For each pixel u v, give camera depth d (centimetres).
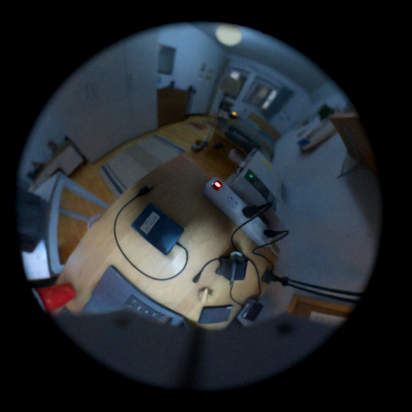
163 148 122.3
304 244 19.1
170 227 18.5
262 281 20.4
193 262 18.4
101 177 79.6
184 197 23.2
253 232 21.4
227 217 24.6
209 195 23.3
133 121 85.1
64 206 45.7
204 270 18.3
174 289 15.0
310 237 18.1
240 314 13.5
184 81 90.3
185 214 21.8
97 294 7.4
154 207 18.9
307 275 11.5
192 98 147.4
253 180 29.8
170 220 19.0
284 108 92.5
